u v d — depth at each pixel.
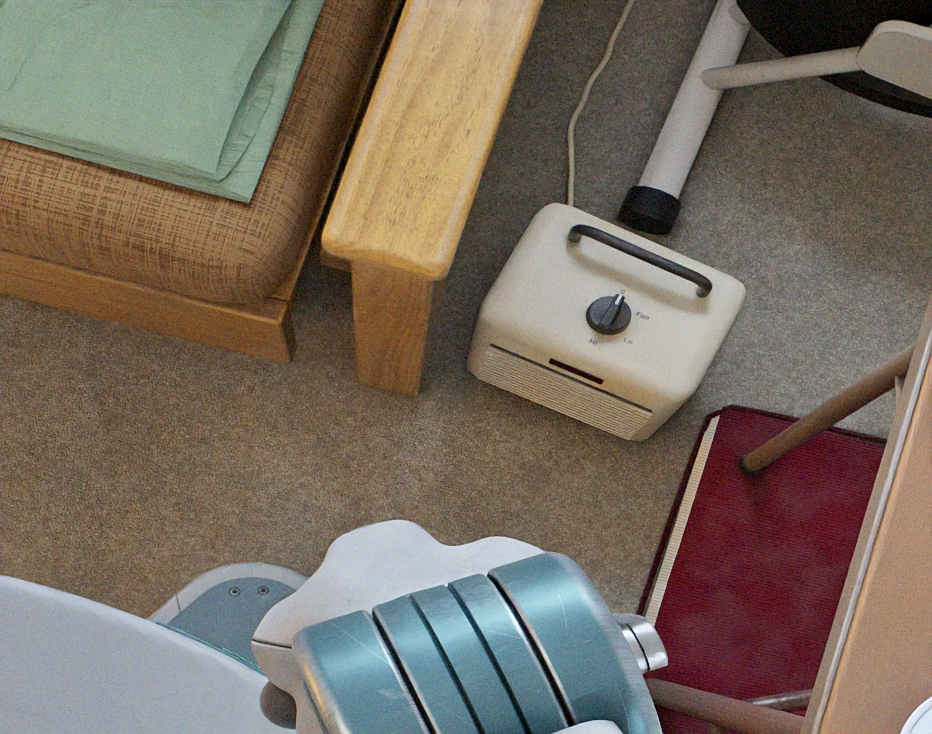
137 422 1.578
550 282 1.417
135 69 1.168
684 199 1.728
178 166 1.184
